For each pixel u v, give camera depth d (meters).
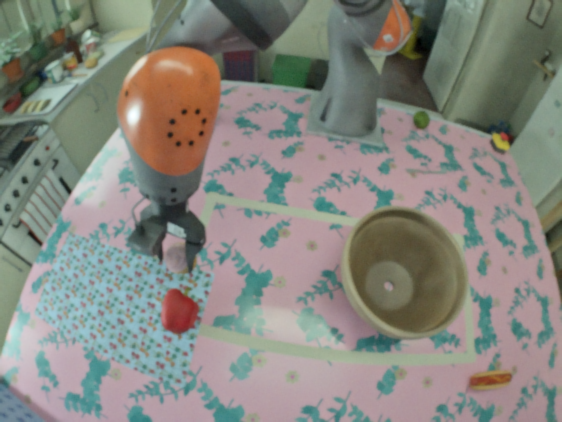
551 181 1.154
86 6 1.303
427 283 0.536
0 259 0.686
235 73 2.147
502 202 0.738
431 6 3.517
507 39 1.521
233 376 0.450
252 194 0.711
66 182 1.089
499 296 0.541
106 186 0.709
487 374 0.399
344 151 0.825
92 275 0.544
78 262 0.559
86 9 1.319
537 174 1.303
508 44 1.555
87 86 1.112
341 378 0.452
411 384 0.435
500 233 0.662
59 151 1.002
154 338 0.478
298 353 0.483
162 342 0.476
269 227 0.654
